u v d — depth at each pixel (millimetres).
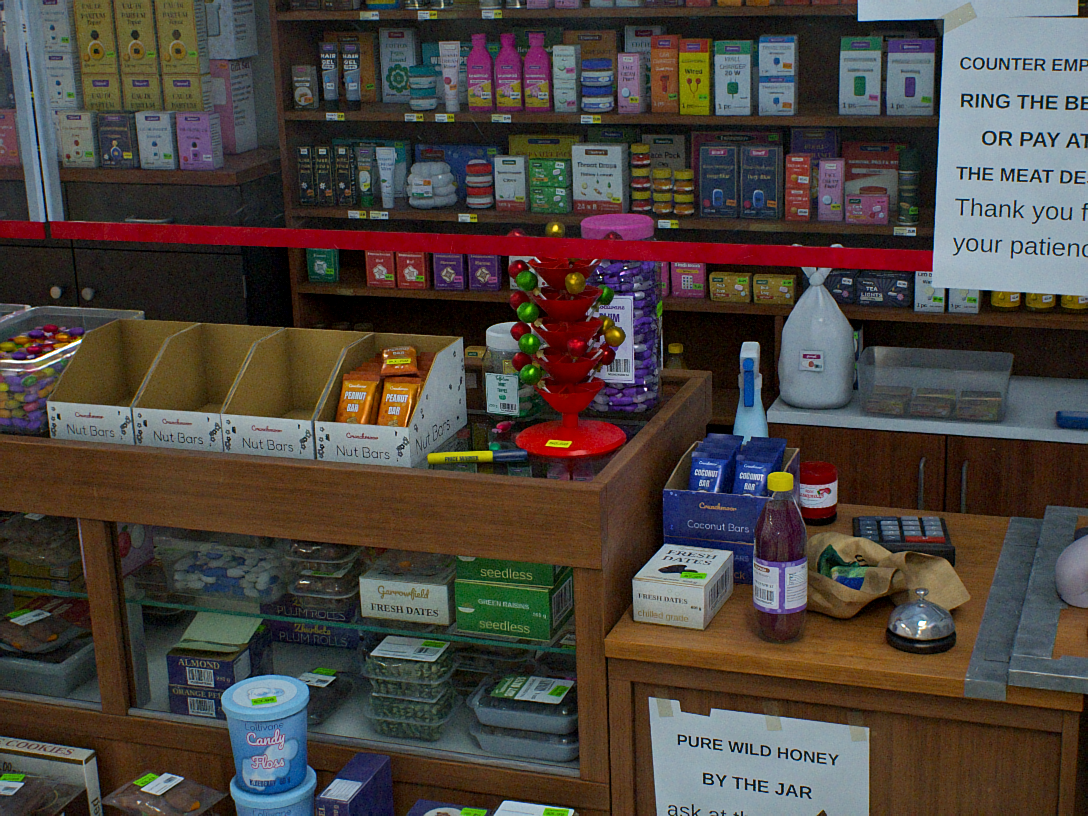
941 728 2128
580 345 2272
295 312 4128
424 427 2338
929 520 2533
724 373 4042
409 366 2370
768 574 2159
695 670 2204
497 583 2340
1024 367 3808
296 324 4136
